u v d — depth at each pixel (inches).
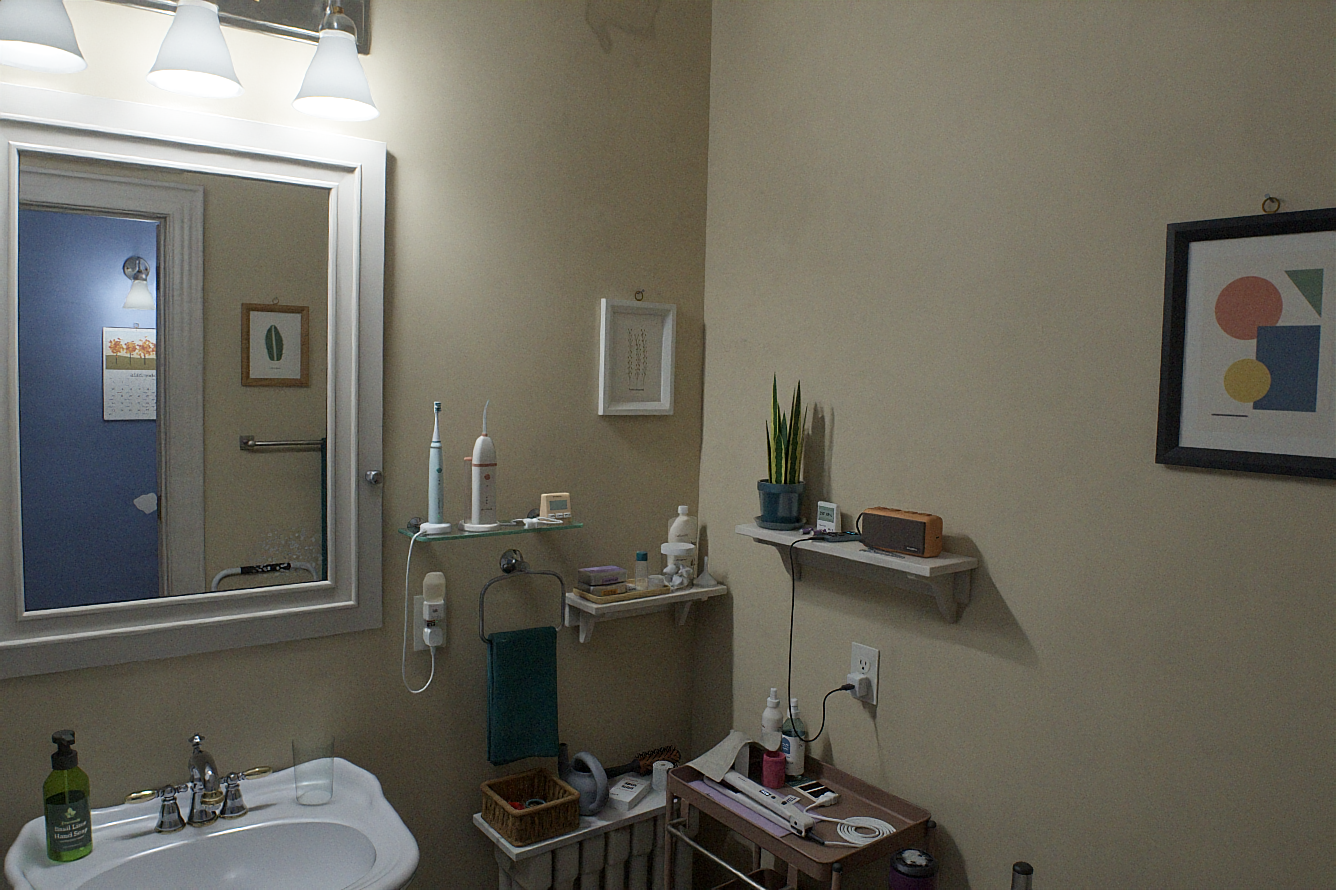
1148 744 54.16
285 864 59.68
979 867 63.82
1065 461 58.39
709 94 86.08
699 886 89.60
